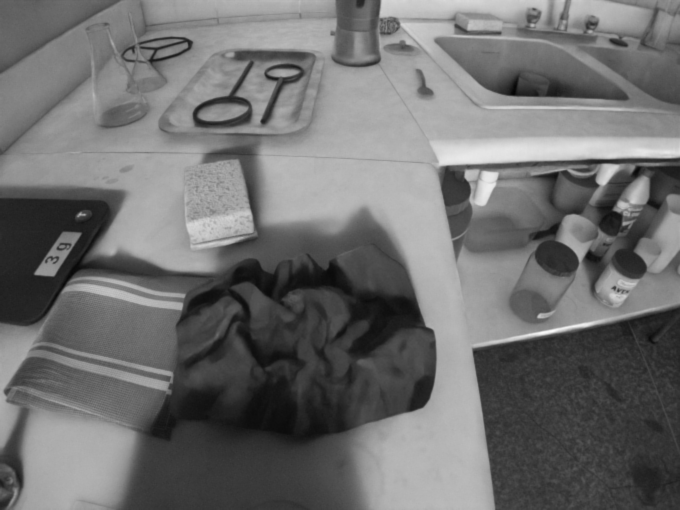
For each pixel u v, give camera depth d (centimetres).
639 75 104.7
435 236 42.5
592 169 129.1
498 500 100.5
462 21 93.9
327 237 42.1
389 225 43.6
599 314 105.5
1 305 32.5
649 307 107.0
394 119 60.5
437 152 56.0
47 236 38.9
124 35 84.1
